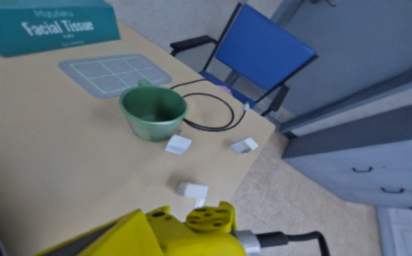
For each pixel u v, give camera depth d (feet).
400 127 2.436
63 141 0.617
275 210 3.379
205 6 2.054
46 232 0.471
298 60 2.044
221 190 0.769
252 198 3.317
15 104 0.622
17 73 0.689
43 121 0.628
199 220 0.170
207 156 0.844
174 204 0.652
